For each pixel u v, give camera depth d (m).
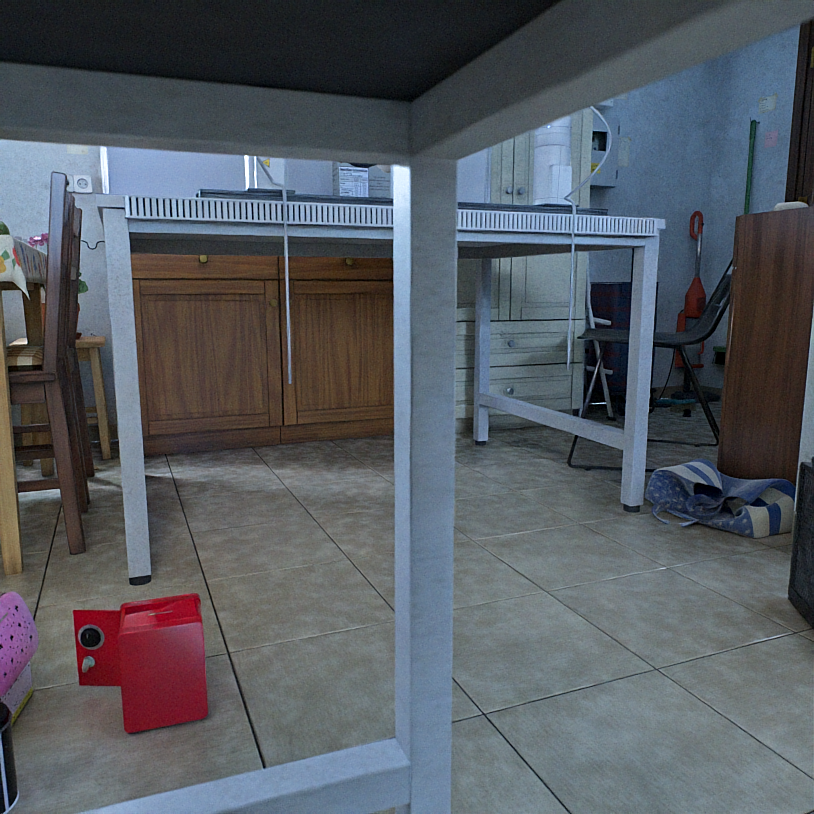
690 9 0.267
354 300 2.871
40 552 1.728
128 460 1.482
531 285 3.087
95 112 0.461
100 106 0.461
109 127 0.465
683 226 3.978
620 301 3.476
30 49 0.418
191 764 0.956
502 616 1.386
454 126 0.466
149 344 2.599
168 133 0.478
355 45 0.411
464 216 1.638
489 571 1.606
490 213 1.666
